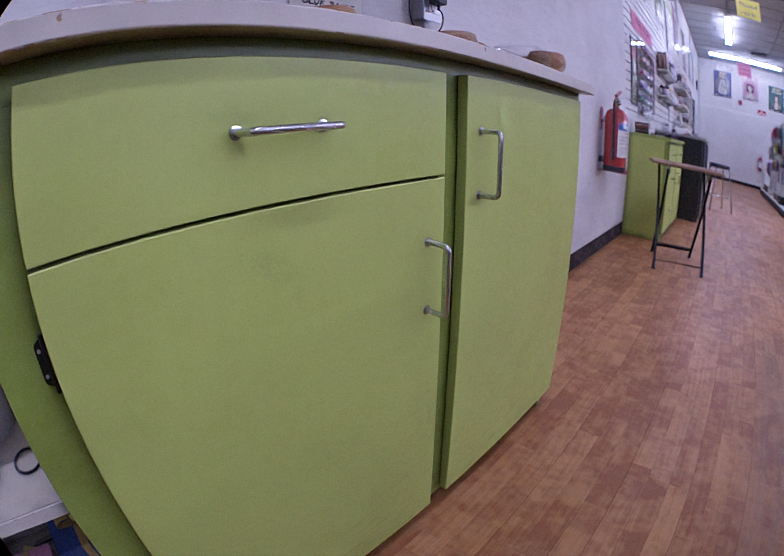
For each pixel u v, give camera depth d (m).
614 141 2.257
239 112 0.338
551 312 1.018
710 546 0.638
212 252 0.354
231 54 0.331
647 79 3.221
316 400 0.492
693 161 3.678
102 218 0.268
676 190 3.536
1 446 0.318
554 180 0.861
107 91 0.241
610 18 2.272
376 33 0.400
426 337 0.632
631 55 2.743
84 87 0.225
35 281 0.230
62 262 0.249
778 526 0.599
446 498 0.916
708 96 9.484
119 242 0.294
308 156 0.407
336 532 0.582
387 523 0.688
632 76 2.807
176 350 0.344
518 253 0.799
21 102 0.186
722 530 0.669
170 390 0.344
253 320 0.403
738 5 3.393
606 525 0.785
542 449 1.060
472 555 0.754
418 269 0.580
